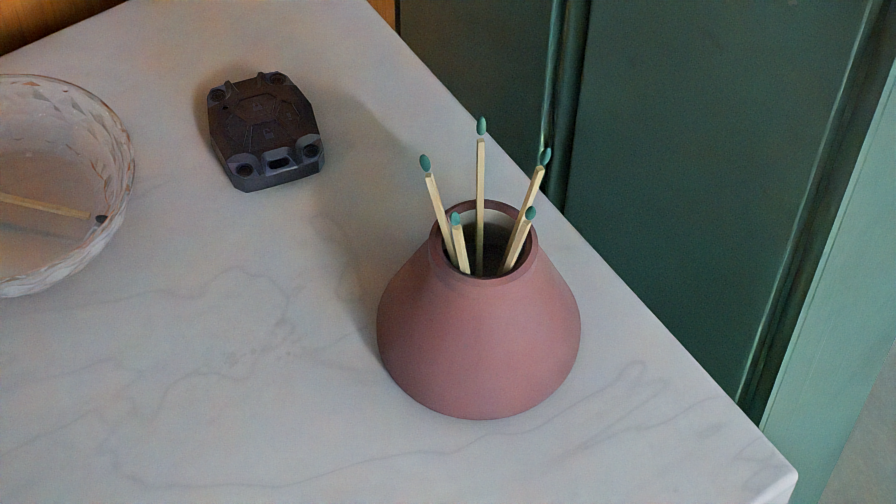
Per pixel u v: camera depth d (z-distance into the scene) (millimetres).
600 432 640
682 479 627
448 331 614
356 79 754
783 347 756
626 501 621
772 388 786
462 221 623
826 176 667
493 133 925
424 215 705
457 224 563
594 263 691
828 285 719
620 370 658
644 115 762
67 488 620
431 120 739
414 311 623
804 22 619
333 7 782
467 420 642
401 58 762
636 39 734
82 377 651
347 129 734
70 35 767
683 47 703
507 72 870
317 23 775
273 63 759
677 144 748
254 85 738
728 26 666
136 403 644
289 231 698
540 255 621
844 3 593
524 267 602
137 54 761
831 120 636
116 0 816
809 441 892
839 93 622
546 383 636
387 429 639
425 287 616
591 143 823
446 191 713
